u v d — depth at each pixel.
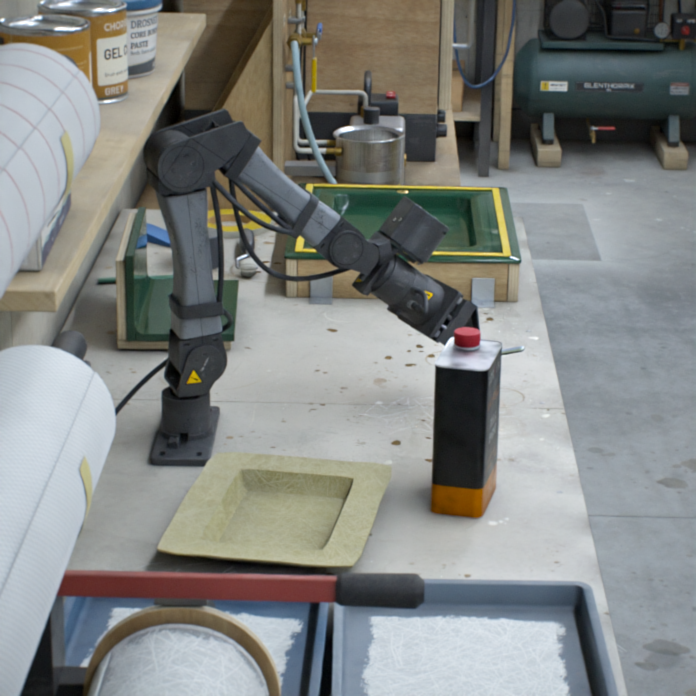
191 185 2.448
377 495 2.357
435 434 2.349
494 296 3.169
